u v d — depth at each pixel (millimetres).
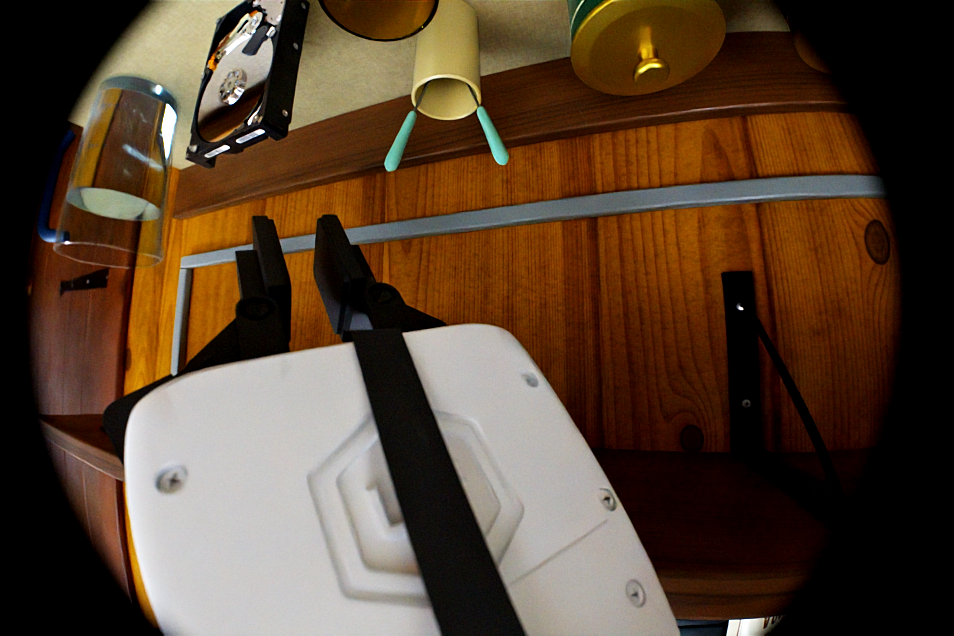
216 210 552
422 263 422
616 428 333
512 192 395
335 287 136
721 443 301
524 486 80
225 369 77
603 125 351
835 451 261
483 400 93
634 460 285
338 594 56
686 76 270
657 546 145
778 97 294
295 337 473
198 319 546
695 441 309
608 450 321
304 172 474
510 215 378
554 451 90
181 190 572
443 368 95
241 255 127
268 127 252
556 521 77
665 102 330
